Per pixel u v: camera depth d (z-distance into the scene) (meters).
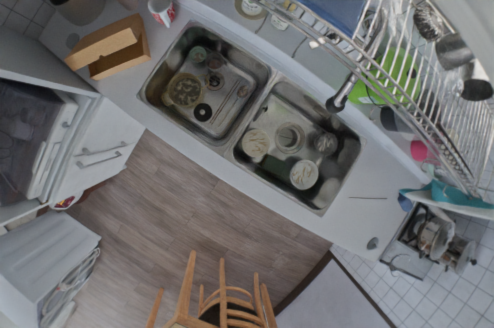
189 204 1.439
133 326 1.377
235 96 0.775
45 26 0.637
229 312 0.875
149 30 0.626
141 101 0.615
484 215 0.180
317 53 0.546
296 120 0.801
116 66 0.571
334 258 1.285
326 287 1.135
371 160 0.606
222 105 0.774
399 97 0.343
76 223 1.393
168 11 0.546
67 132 0.591
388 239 0.591
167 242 1.425
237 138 0.609
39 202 0.581
